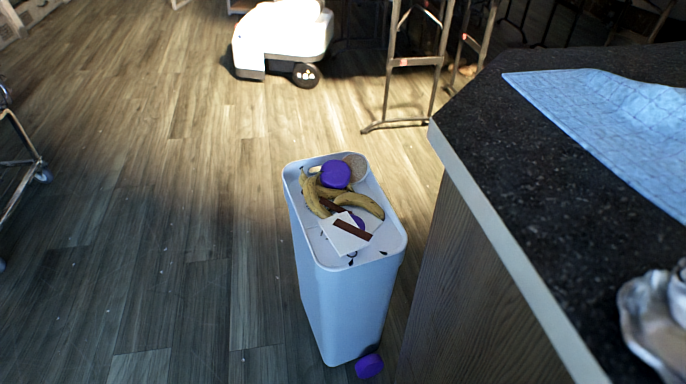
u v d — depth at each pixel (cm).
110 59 292.6
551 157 55.1
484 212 48.7
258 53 254.6
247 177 195.4
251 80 274.1
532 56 82.2
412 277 153.4
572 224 45.3
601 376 32.5
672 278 37.2
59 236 162.8
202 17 366.7
